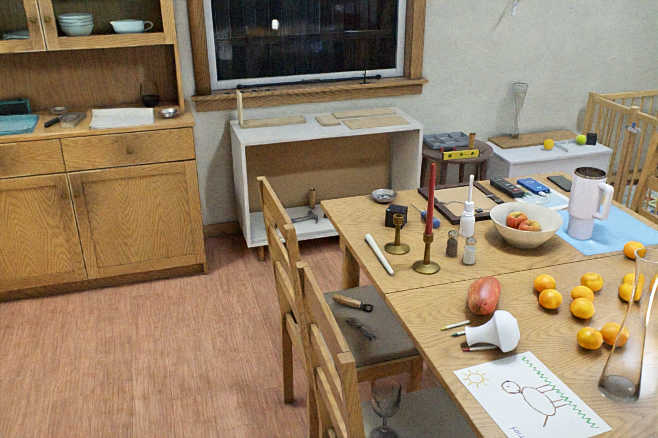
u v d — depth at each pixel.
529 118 4.069
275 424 2.354
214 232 3.750
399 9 3.598
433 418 1.735
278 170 3.704
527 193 2.421
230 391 2.521
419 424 1.715
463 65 3.776
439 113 3.865
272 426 2.344
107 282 3.248
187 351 2.758
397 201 2.359
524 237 1.945
